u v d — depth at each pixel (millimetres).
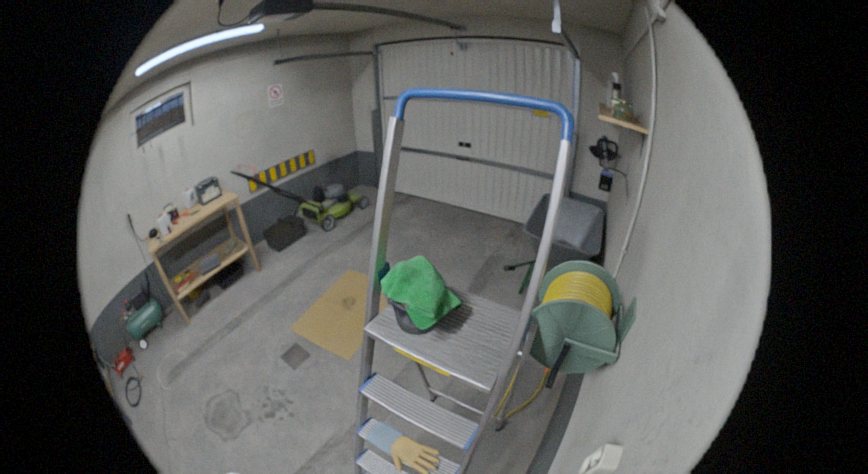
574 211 2455
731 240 214
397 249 3002
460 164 3466
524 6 1717
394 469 920
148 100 1360
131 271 1672
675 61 415
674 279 450
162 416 1140
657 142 756
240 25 1352
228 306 2281
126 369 1311
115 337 1384
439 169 3659
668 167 611
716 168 275
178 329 1953
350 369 1835
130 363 1404
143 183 1654
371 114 3595
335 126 3692
